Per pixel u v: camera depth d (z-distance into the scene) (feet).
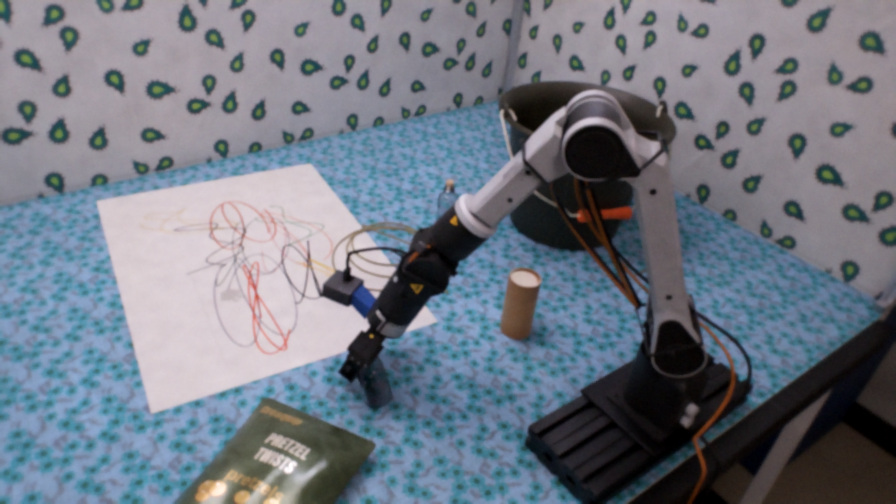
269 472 2.354
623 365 2.988
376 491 2.520
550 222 3.890
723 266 3.998
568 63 5.264
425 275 2.491
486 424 2.834
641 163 2.088
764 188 4.202
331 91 4.870
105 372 2.909
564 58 5.284
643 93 4.754
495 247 3.974
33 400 2.752
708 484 2.837
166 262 3.596
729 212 4.460
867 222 3.751
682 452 2.793
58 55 3.694
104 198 4.082
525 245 4.018
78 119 3.930
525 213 3.988
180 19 3.979
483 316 3.430
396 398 2.916
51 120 3.845
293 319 3.293
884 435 6.675
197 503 2.254
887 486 6.359
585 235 3.916
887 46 3.419
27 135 3.811
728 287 3.820
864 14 3.462
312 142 4.955
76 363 2.940
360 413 2.829
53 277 3.418
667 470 2.709
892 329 3.630
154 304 3.304
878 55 3.464
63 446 2.578
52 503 2.377
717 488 6.180
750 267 4.013
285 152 4.785
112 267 3.524
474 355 3.182
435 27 5.131
